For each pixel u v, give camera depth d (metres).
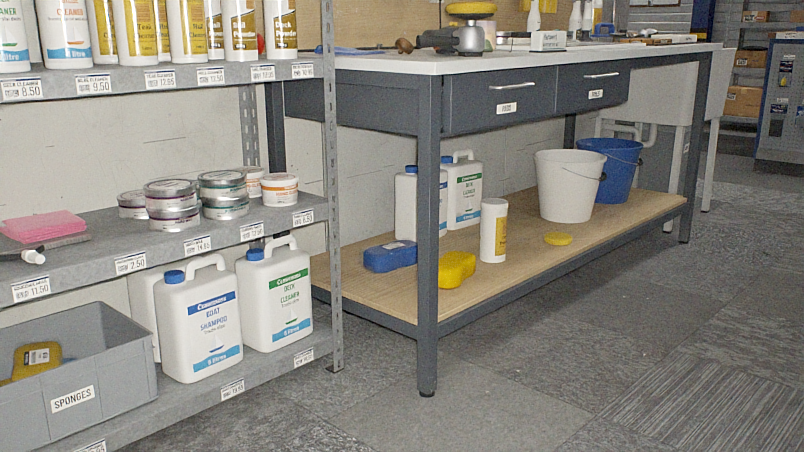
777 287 2.610
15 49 1.241
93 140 1.741
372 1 2.310
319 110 1.963
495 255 2.241
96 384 1.498
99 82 1.324
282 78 1.643
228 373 1.739
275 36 1.675
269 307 1.812
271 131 2.076
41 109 1.636
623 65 2.273
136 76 1.377
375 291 2.011
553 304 2.458
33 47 1.596
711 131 3.501
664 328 2.264
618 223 2.683
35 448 1.420
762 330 2.247
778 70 4.366
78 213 1.726
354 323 2.306
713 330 2.248
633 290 2.584
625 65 2.283
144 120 1.831
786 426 1.714
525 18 2.990
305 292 1.903
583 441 1.655
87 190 1.755
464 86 1.669
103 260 1.401
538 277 2.173
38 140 1.644
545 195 2.690
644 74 3.182
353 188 2.459
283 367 1.828
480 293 1.995
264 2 1.669
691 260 2.907
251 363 1.790
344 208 2.445
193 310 1.647
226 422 1.737
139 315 1.780
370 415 1.767
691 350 2.112
